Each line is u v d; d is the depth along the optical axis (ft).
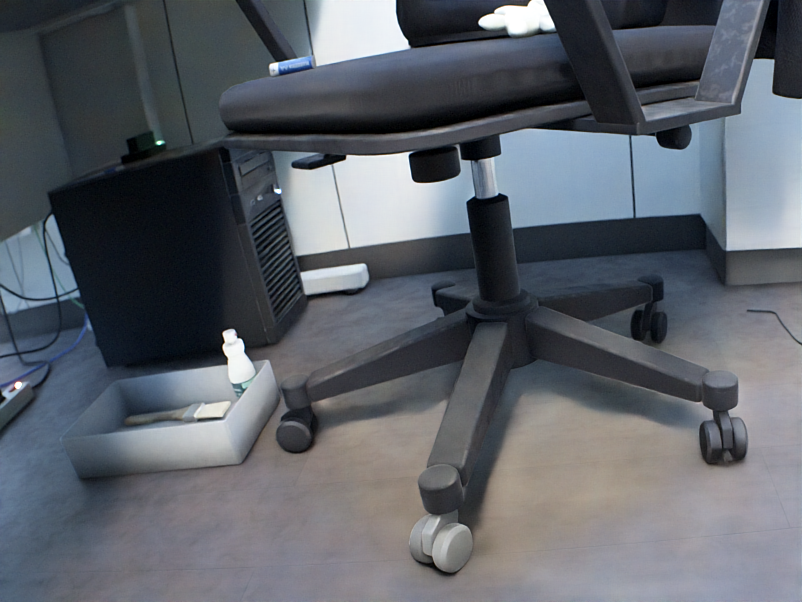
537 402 3.243
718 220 4.092
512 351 2.857
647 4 2.241
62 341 4.636
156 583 2.336
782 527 2.418
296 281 4.329
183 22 3.759
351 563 2.399
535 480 2.745
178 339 3.949
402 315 4.253
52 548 2.523
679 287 4.299
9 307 4.687
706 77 2.091
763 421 2.986
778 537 2.377
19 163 3.418
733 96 2.031
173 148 3.834
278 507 2.695
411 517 2.598
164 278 3.730
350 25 3.919
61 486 2.922
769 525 2.432
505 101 1.729
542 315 2.852
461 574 2.329
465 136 1.667
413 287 4.655
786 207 3.862
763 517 2.470
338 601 2.243
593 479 2.726
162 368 3.957
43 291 4.655
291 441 2.977
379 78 1.567
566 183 4.591
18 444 3.317
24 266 4.522
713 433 2.666
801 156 3.703
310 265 4.756
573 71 1.825
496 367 2.645
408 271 4.837
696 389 2.658
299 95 1.803
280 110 1.912
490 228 2.666
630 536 2.438
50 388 3.914
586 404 3.198
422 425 3.144
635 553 2.365
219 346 3.998
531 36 2.259
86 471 2.947
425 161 2.362
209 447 2.915
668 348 3.611
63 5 2.416
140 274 3.700
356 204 4.568
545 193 4.621
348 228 4.654
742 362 3.437
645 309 3.596
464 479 2.329
